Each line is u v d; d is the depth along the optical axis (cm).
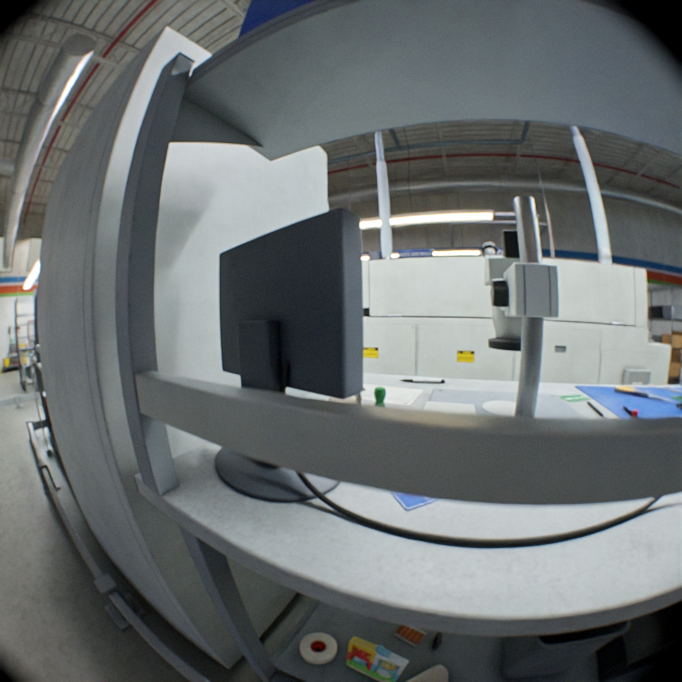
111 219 27.9
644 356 110.9
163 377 20.9
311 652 41.7
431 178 504.5
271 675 36.8
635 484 6.3
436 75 20.2
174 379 20.2
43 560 56.1
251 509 23.8
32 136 114.0
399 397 62.2
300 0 14.3
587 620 6.2
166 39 22.3
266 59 18.7
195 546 28.3
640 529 10.0
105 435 30.1
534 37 9.0
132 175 20.6
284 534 20.5
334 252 23.5
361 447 12.6
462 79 19.8
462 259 173.7
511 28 9.3
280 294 28.6
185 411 18.6
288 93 25.4
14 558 44.7
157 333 37.6
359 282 25.3
